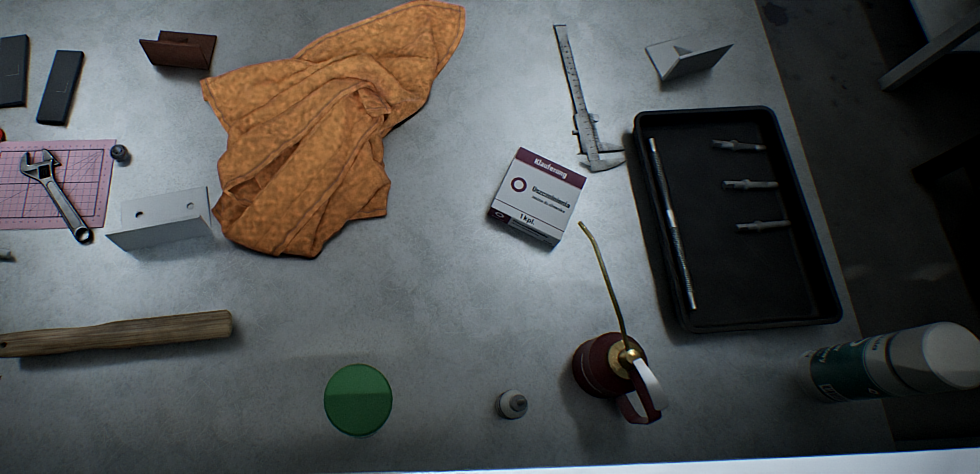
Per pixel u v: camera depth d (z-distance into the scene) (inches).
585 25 38.73
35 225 33.62
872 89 77.77
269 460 29.20
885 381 25.32
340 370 23.13
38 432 29.66
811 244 32.05
